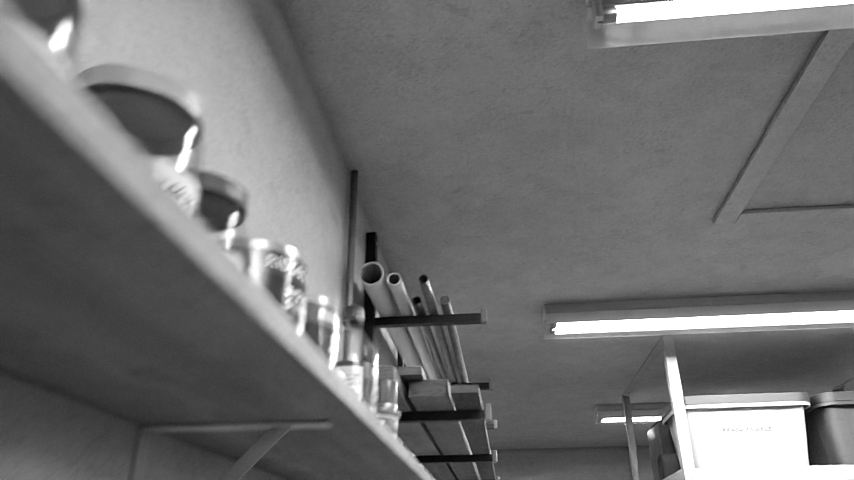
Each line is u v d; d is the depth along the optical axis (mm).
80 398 559
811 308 2455
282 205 1165
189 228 301
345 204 1670
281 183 1166
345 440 756
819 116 1523
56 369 477
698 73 1387
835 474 2663
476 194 1834
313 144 1394
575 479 5748
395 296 1686
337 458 883
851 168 1726
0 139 220
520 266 2280
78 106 223
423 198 1852
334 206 1551
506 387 3840
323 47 1309
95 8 631
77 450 569
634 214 1945
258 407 596
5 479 485
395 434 1151
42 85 206
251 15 1060
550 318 2549
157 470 698
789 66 1369
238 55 994
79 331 400
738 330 2638
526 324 2832
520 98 1457
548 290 2482
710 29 1163
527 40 1296
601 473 5746
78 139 223
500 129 1561
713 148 1638
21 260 307
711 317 2524
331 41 1295
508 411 4444
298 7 1215
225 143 927
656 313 2513
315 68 1365
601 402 4216
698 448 2872
